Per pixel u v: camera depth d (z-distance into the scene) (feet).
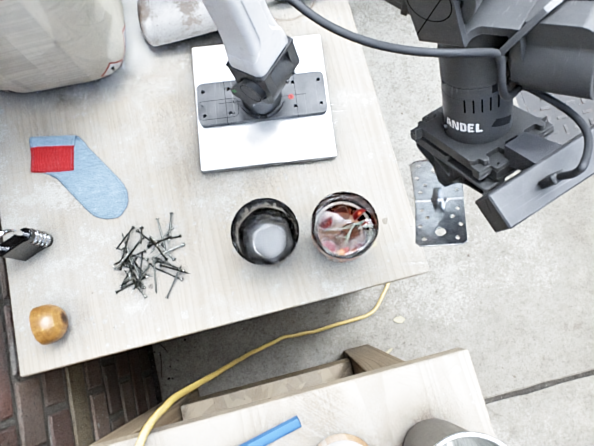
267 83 1.912
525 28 0.971
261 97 2.000
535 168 1.157
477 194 4.473
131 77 2.488
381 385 1.780
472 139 1.317
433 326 4.236
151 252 2.254
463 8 0.971
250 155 2.357
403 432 1.748
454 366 1.794
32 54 2.016
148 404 3.878
